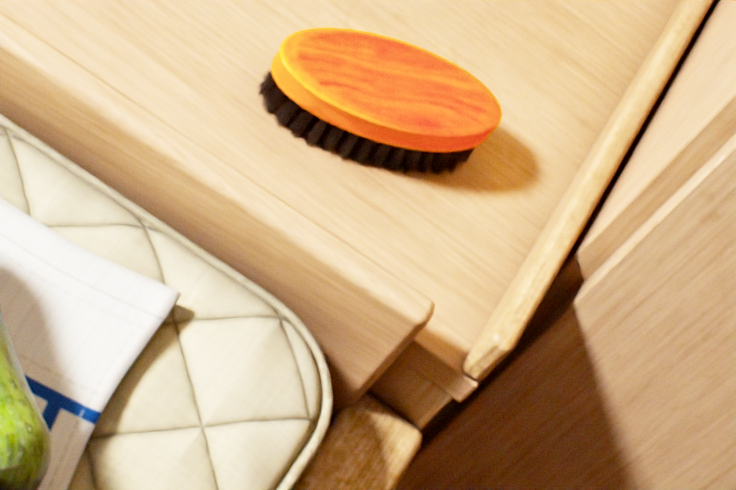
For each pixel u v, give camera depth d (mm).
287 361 688
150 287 666
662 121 792
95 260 662
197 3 779
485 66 839
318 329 727
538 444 837
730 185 667
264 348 684
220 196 690
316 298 712
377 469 747
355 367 735
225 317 686
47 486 602
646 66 858
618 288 736
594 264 756
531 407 820
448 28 842
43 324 637
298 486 726
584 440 817
